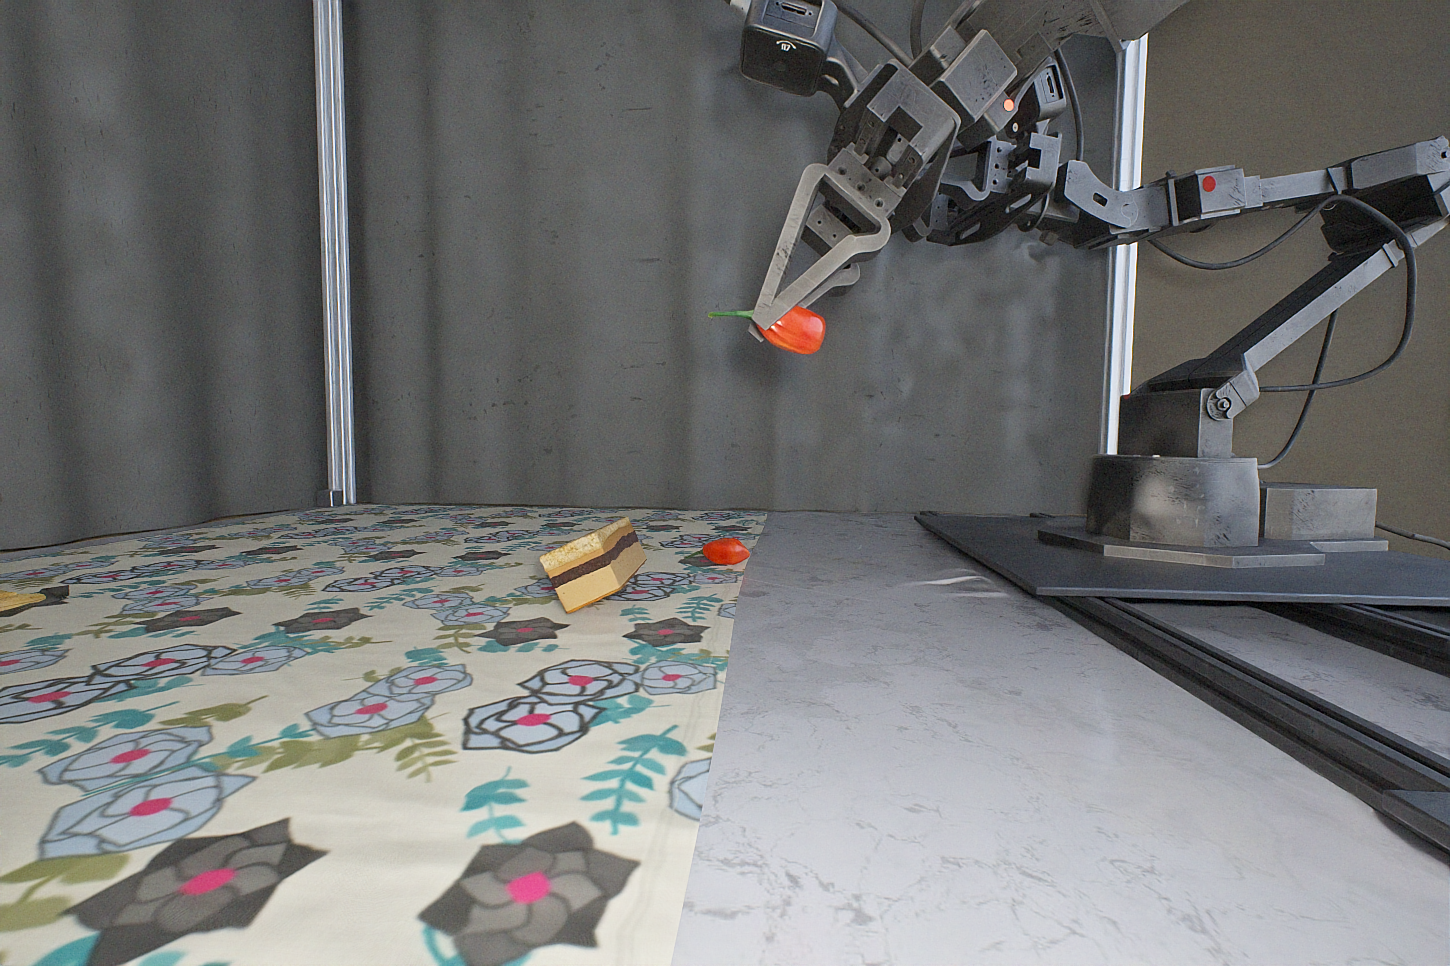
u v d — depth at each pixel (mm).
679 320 1060
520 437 1116
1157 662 333
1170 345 1345
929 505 1056
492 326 1104
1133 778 231
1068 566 483
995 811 210
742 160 1047
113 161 744
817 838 195
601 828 198
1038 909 166
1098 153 1004
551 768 233
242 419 942
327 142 1053
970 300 1024
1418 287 1295
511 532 792
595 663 341
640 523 883
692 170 1036
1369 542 561
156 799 211
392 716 275
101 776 225
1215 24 1298
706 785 223
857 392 1035
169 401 807
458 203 1082
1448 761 205
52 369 687
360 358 1127
